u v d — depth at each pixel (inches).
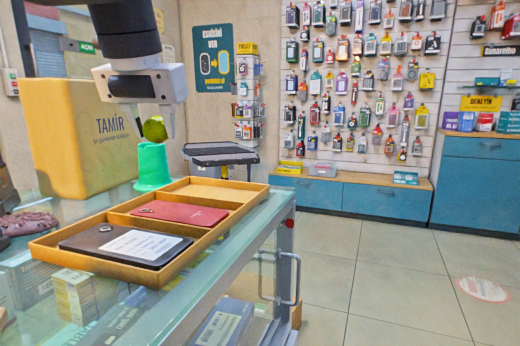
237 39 127.52
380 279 79.16
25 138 79.73
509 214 98.36
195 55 135.33
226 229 18.69
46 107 22.62
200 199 22.64
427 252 93.13
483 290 75.19
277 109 129.57
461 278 80.18
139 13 14.45
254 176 141.11
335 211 119.52
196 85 138.87
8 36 73.89
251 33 125.03
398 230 108.21
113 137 26.84
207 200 22.46
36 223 17.90
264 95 129.86
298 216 119.61
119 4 13.85
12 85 74.18
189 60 136.92
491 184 97.86
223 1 125.41
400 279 79.27
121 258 14.69
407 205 107.91
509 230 99.53
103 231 17.40
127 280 13.61
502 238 103.08
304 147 128.65
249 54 115.57
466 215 102.55
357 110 118.60
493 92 103.17
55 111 22.56
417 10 102.20
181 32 134.77
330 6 110.72
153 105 123.39
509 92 101.76
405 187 106.47
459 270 83.70
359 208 113.76
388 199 109.50
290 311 31.01
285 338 30.07
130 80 15.83
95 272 14.18
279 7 119.02
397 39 103.59
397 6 105.79
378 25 109.07
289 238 28.73
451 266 85.62
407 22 105.64
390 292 73.99
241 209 20.56
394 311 67.49
